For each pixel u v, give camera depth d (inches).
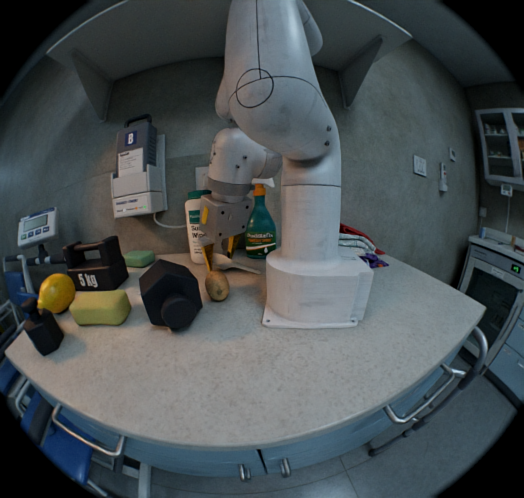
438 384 21.69
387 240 25.97
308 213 7.68
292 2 2.04
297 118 4.16
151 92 14.36
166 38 8.35
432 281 10.88
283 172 8.29
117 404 3.30
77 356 4.50
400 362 5.14
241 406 4.41
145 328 7.83
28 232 9.17
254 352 6.93
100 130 14.15
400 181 23.42
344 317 7.94
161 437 2.75
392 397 3.83
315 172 7.15
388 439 15.12
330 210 7.65
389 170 22.56
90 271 10.18
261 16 2.41
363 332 7.44
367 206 23.57
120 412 3.04
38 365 2.40
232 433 3.39
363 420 5.05
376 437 16.74
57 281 6.77
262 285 12.92
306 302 7.98
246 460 5.05
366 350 6.31
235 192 10.73
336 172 7.42
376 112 19.52
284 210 8.56
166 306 6.49
